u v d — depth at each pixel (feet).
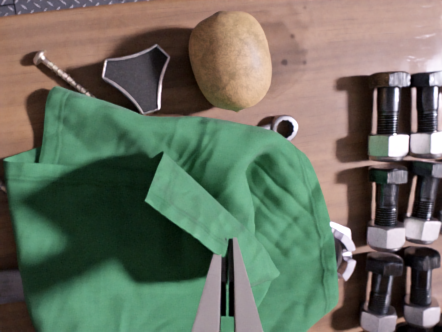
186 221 0.497
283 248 0.724
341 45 0.735
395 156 0.712
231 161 0.627
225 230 0.568
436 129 0.736
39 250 0.636
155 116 0.636
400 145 0.710
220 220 0.572
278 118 0.712
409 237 0.772
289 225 0.725
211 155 0.630
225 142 0.626
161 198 0.495
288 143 0.683
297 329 0.734
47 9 3.181
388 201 0.743
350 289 0.827
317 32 0.723
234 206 0.669
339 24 0.728
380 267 0.756
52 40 0.649
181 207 0.512
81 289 0.649
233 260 0.488
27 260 0.630
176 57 0.688
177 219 0.487
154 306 0.680
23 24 0.637
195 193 0.570
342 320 0.837
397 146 0.709
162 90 0.693
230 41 0.543
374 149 0.730
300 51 0.720
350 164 0.779
